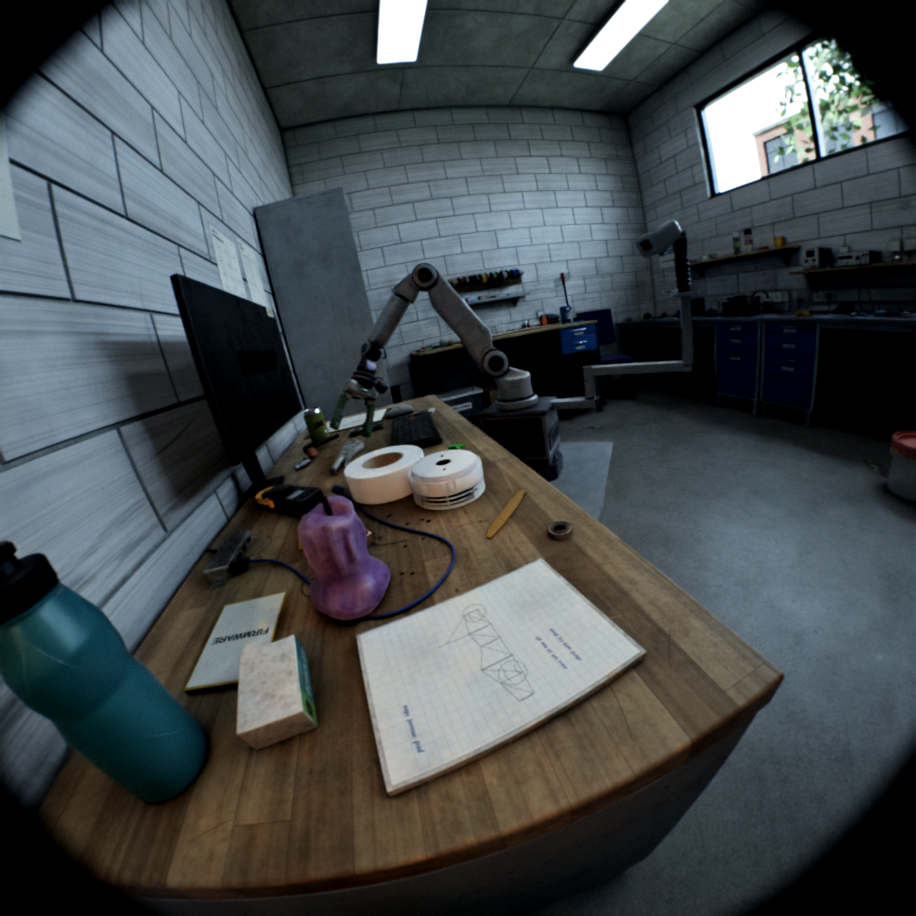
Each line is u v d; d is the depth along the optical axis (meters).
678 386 3.409
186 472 0.576
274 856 0.130
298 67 1.757
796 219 1.875
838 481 1.268
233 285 0.993
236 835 0.140
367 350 0.854
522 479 0.559
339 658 0.282
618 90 2.518
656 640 0.231
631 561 0.323
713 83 1.935
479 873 0.160
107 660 0.147
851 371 1.833
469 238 3.134
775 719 0.563
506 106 2.760
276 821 0.150
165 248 0.603
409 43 1.720
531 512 0.458
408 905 0.170
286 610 0.356
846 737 0.447
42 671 0.113
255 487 0.769
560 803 0.145
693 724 0.163
